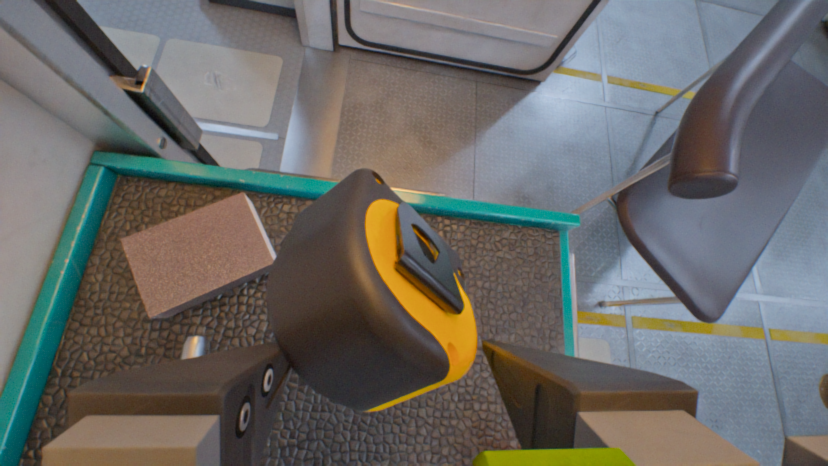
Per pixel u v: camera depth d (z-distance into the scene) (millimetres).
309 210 130
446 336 104
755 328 1481
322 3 1304
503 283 331
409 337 89
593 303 1398
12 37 178
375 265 92
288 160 1362
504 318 322
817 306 1565
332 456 270
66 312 268
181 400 59
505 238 344
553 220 340
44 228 260
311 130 1413
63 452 51
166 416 59
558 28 1362
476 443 289
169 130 322
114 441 52
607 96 1711
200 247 273
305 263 99
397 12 1340
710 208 1043
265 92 1429
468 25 1371
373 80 1528
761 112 1193
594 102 1687
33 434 245
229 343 281
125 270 284
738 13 2060
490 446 290
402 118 1497
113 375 67
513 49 1484
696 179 687
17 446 239
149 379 64
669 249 991
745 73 757
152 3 1464
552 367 82
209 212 281
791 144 1175
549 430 75
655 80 1796
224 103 1388
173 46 1422
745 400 1384
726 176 664
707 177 675
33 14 184
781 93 1237
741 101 724
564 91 1680
